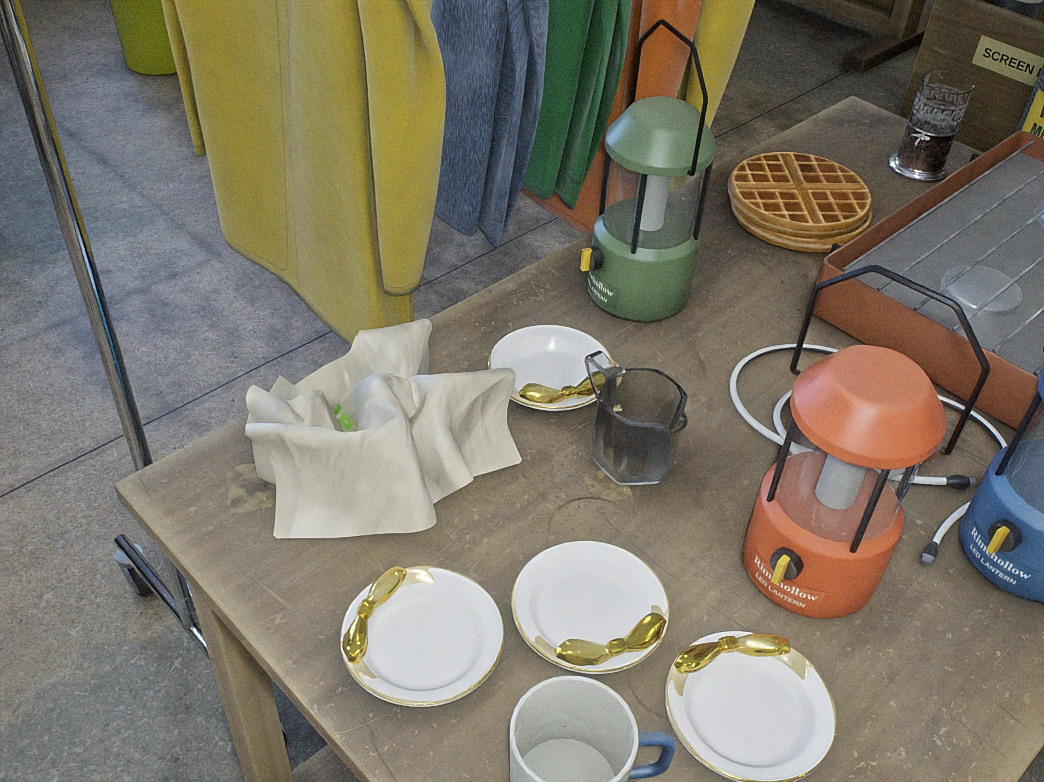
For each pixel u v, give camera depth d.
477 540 0.907
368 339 0.959
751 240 1.267
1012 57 2.792
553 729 0.759
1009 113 2.867
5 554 1.833
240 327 2.316
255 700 1.155
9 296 2.361
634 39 1.348
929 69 2.978
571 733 0.763
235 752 1.580
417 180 1.108
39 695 1.636
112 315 2.327
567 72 1.255
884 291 1.124
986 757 0.777
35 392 2.136
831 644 0.844
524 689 0.802
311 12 1.052
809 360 1.105
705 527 0.929
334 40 1.045
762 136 3.056
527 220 2.679
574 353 1.085
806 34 3.599
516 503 0.940
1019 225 1.232
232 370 2.211
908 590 0.887
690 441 1.008
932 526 0.942
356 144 1.112
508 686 0.803
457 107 1.211
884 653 0.840
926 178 1.382
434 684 0.796
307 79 1.114
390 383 0.902
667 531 0.924
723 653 0.817
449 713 0.784
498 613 0.827
